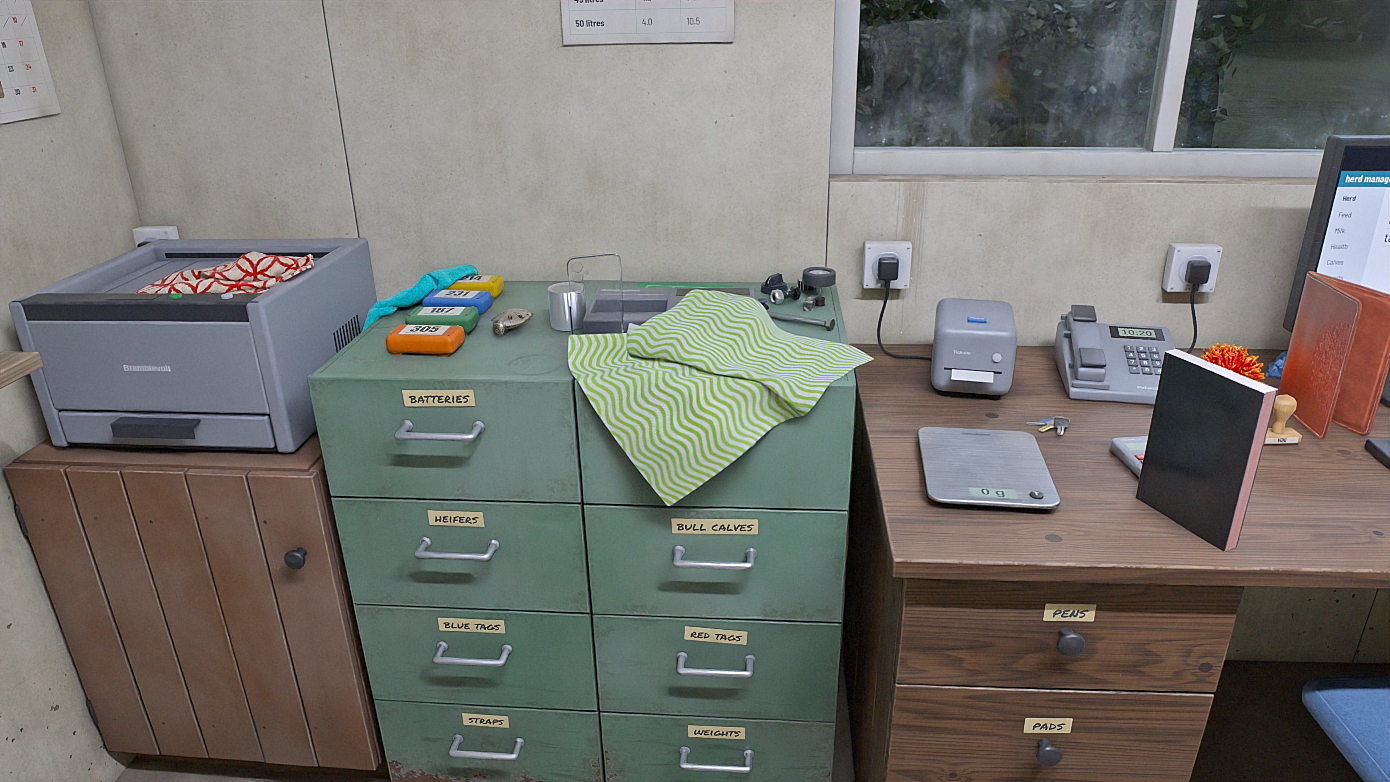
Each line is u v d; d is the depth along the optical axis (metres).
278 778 1.747
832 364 1.350
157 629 1.563
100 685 1.630
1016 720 1.220
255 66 1.657
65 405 1.456
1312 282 1.387
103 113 1.681
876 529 1.443
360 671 1.586
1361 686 1.267
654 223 1.714
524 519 1.407
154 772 1.760
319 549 1.462
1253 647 1.980
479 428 1.335
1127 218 1.636
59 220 1.581
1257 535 1.127
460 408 1.339
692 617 1.459
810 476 1.335
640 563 1.421
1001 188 1.634
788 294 1.621
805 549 1.386
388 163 1.710
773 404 1.291
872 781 1.422
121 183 1.736
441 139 1.683
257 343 1.381
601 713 1.551
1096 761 1.238
